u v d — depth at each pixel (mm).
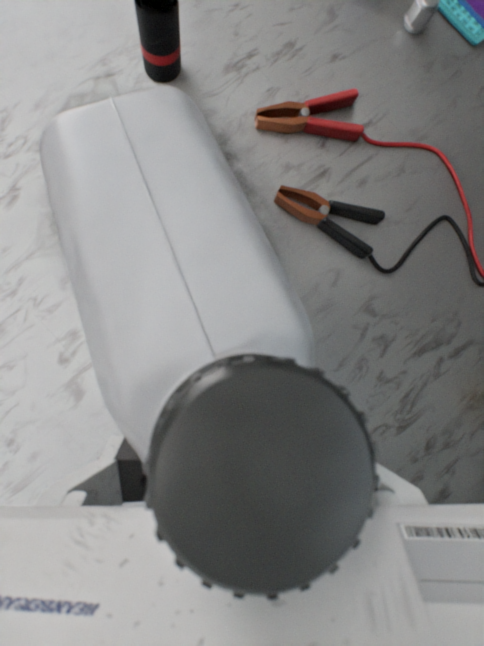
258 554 67
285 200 334
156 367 94
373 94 371
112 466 138
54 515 104
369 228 358
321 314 346
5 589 84
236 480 68
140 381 94
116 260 106
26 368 313
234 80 355
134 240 108
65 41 340
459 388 355
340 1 376
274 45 364
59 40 340
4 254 319
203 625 77
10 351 313
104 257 107
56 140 127
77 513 105
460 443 350
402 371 350
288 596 83
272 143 354
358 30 375
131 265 105
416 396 349
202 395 68
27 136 329
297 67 363
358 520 70
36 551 93
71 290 322
